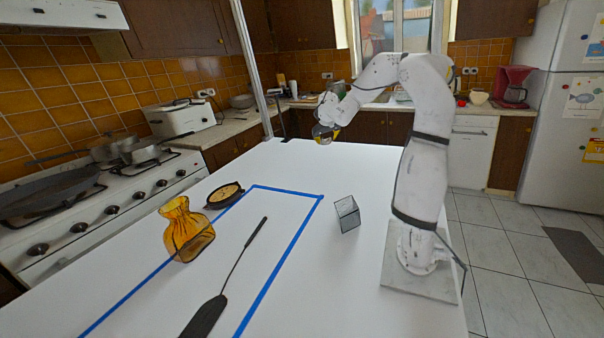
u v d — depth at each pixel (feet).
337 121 2.063
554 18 3.981
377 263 1.786
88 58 3.519
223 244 2.057
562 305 3.228
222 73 5.951
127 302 1.609
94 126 3.604
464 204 5.360
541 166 4.653
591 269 3.689
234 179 3.134
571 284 3.493
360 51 7.330
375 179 2.928
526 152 4.853
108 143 3.198
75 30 2.854
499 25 4.763
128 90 4.018
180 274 1.795
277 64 8.203
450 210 5.195
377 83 1.551
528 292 3.420
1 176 2.804
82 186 2.463
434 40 2.916
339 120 2.036
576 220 4.697
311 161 3.514
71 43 3.342
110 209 2.556
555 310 3.174
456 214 5.062
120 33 3.260
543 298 3.329
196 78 5.252
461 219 4.911
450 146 5.301
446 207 5.298
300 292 1.605
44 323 1.509
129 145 3.418
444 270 1.672
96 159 3.194
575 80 3.900
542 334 2.926
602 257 3.871
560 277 3.605
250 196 2.734
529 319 3.090
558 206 4.870
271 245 2.015
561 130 4.274
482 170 5.282
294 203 2.558
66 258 2.237
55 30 2.760
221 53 4.919
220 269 1.817
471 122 4.909
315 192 2.734
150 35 3.596
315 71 7.814
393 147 3.827
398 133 5.573
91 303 1.618
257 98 4.201
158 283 1.733
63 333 1.446
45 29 2.645
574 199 4.703
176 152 3.563
